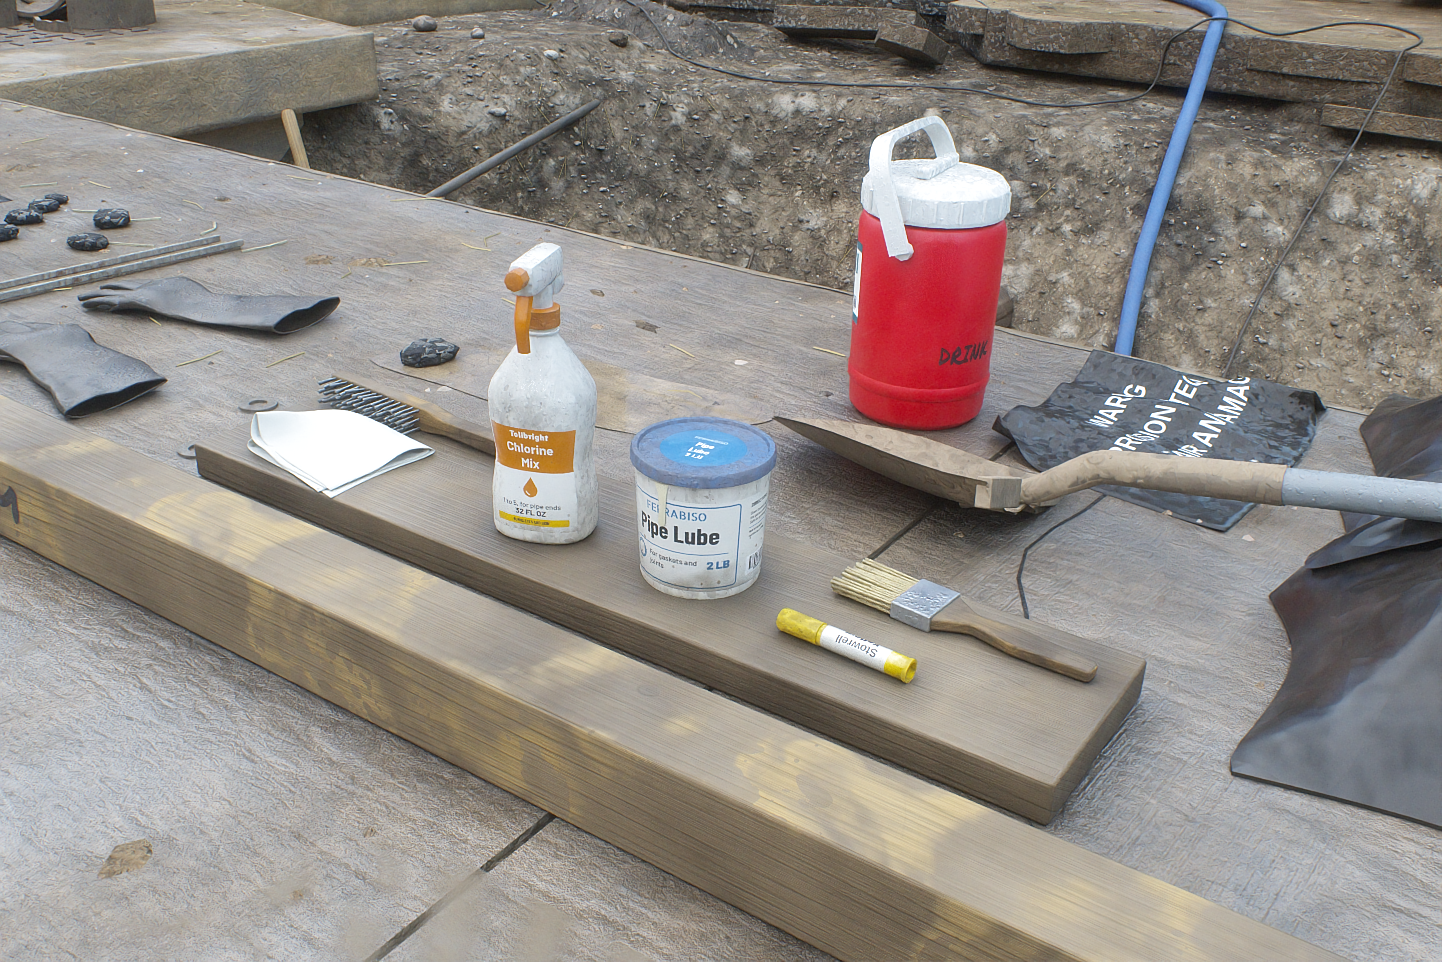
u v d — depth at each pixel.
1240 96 5.053
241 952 0.838
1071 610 1.237
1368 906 0.905
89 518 1.185
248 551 1.105
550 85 4.806
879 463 1.359
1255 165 4.618
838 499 1.425
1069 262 4.650
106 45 3.879
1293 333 4.392
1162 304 4.492
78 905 0.869
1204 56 4.816
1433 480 1.377
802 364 1.775
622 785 0.904
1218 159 4.652
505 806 0.969
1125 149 4.738
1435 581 1.079
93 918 0.860
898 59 5.623
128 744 1.019
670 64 5.272
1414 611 1.067
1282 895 0.912
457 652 0.983
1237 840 0.961
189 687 1.087
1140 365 1.727
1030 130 4.841
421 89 4.623
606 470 1.470
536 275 1.124
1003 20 5.300
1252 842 0.959
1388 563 1.175
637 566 1.207
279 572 1.077
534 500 1.217
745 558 1.157
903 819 0.834
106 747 1.015
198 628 1.146
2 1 4.095
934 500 1.430
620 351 1.797
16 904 0.868
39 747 1.012
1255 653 1.182
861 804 0.846
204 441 1.414
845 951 0.839
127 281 1.914
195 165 2.639
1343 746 1.019
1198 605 1.252
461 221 2.340
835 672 1.067
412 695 1.004
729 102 5.105
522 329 1.137
